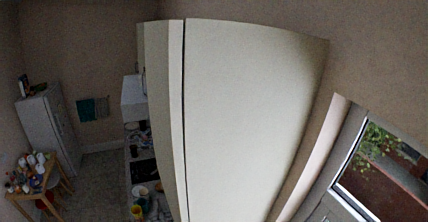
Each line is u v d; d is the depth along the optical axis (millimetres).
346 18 263
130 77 1337
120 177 2456
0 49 1034
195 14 965
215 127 279
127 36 2324
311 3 326
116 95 2645
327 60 328
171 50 198
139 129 2107
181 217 359
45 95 1604
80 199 1929
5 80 1198
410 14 150
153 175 1494
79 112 2381
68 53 1987
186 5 1094
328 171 482
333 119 381
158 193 1336
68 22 1792
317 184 524
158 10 2233
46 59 1830
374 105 248
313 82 342
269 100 305
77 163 2336
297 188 478
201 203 361
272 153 388
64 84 2137
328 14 297
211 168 319
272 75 282
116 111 2759
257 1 486
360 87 270
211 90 245
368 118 354
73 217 1653
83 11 1836
